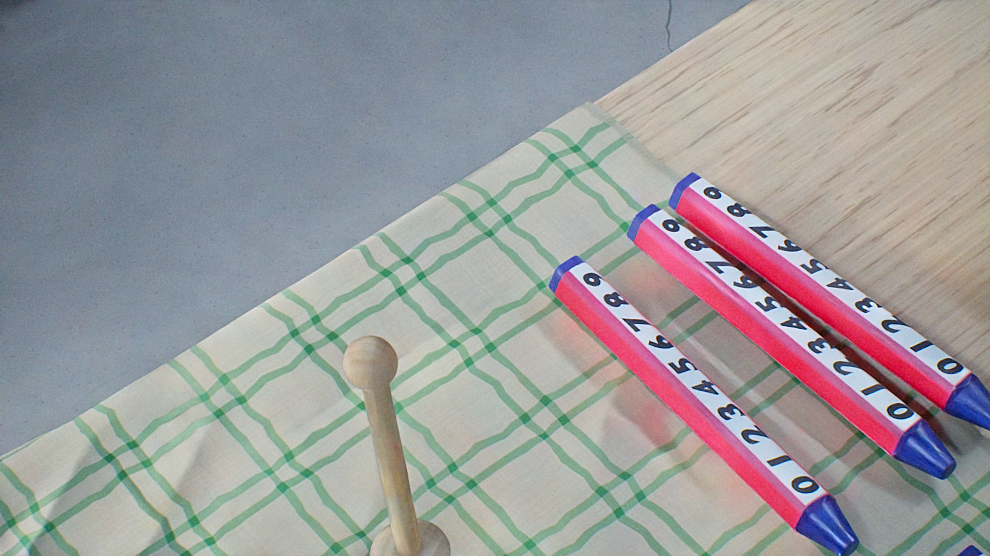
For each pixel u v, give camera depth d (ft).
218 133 6.011
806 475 1.690
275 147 5.951
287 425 1.831
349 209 5.763
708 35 2.111
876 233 1.916
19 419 5.385
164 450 1.825
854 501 1.721
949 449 1.745
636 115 2.046
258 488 1.791
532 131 5.892
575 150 2.011
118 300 5.625
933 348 1.762
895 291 1.868
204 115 6.067
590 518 1.737
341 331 1.894
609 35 6.122
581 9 6.208
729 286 1.830
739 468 1.720
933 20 2.095
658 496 1.744
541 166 2.001
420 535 1.640
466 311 1.896
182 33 6.313
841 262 1.897
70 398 5.415
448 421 1.818
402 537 1.598
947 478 1.726
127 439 1.834
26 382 5.465
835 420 1.776
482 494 1.763
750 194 1.963
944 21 2.093
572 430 1.798
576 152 2.010
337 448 1.811
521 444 1.795
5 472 1.826
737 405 1.761
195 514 1.777
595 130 2.026
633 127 2.036
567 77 6.022
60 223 5.837
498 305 1.898
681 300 1.882
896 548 1.686
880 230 1.917
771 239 1.861
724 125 2.026
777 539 1.704
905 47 2.073
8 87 6.233
